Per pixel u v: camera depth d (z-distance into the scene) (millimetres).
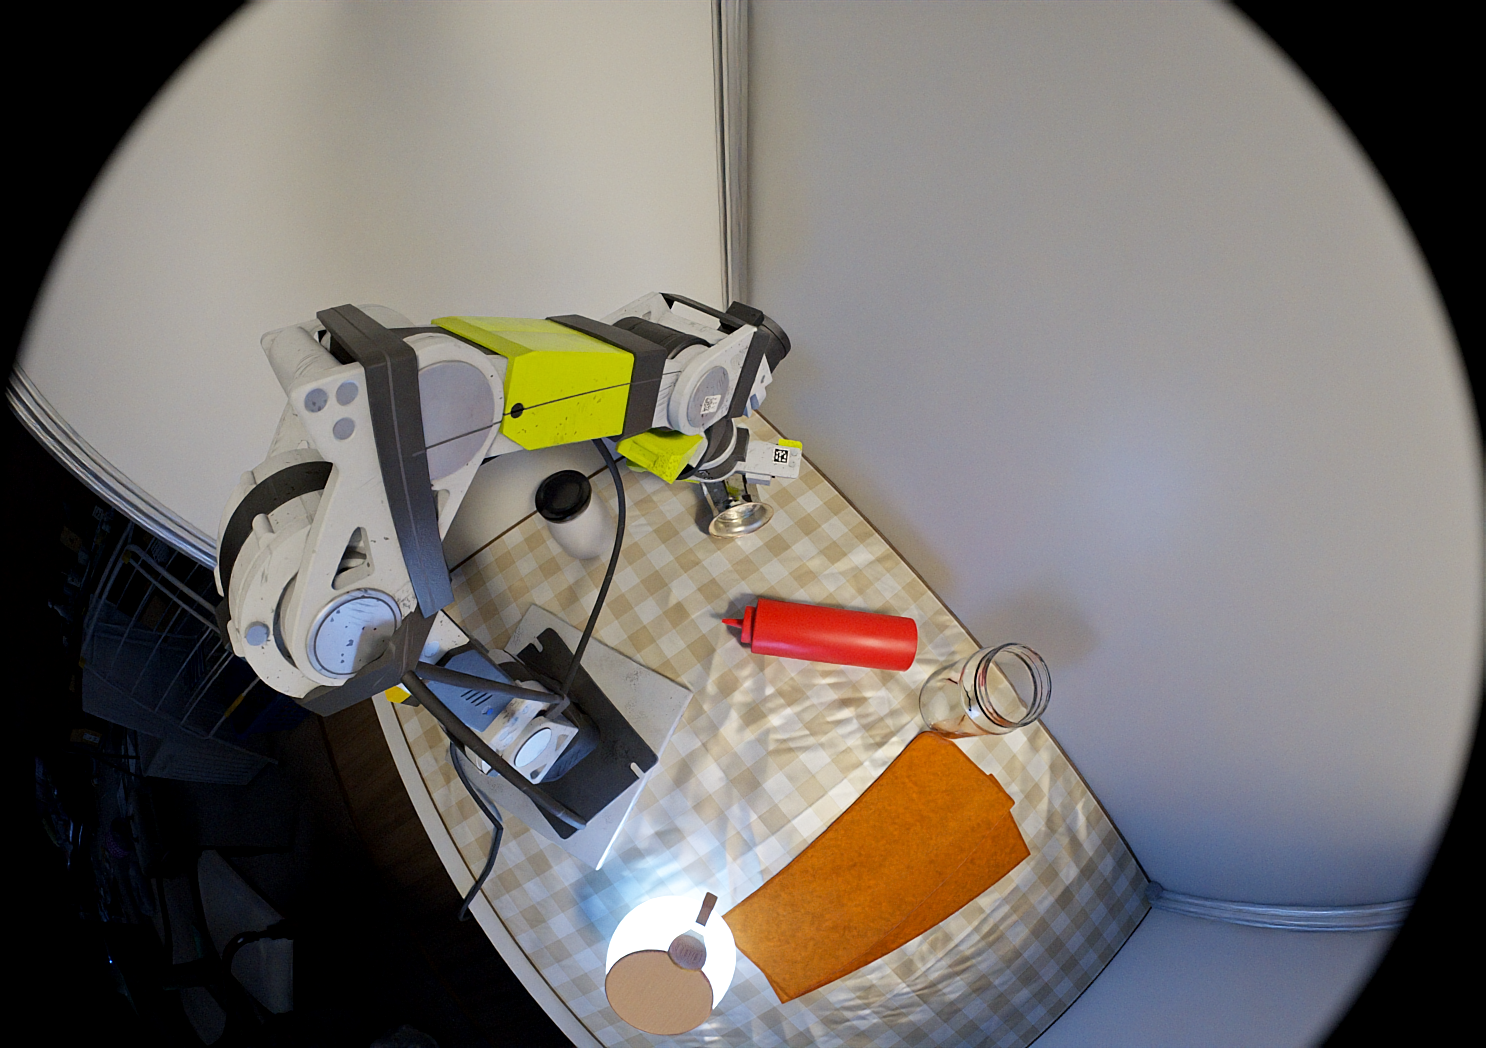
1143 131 73
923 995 296
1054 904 324
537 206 241
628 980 227
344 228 156
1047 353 208
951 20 89
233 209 81
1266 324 81
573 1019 288
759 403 309
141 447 111
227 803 900
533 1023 764
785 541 498
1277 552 123
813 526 505
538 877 354
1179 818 253
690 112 232
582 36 137
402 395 86
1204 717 207
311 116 76
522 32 114
